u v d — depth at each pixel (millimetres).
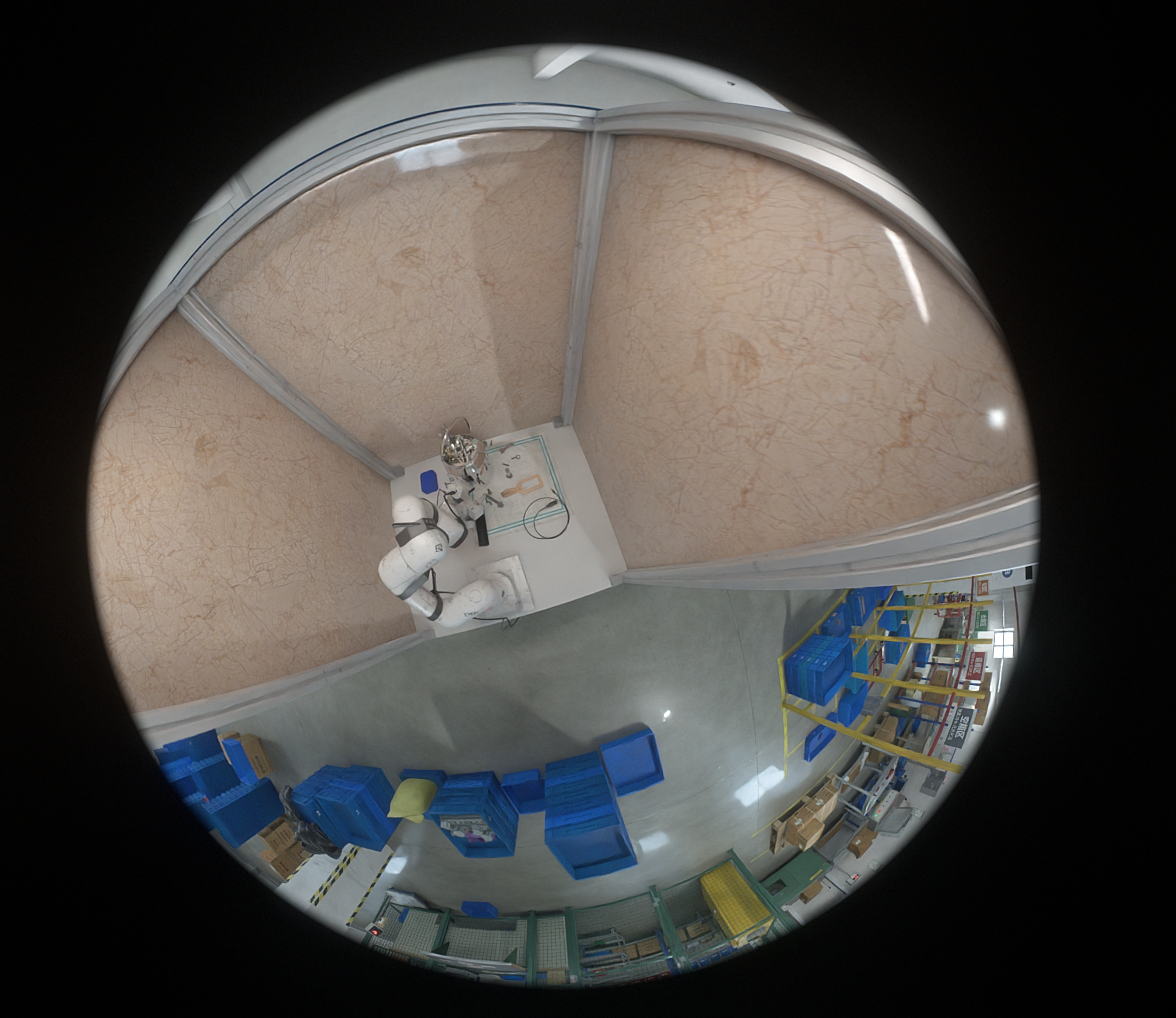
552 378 763
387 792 989
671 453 422
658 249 217
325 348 333
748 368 204
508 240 296
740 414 244
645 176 133
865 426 104
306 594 362
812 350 124
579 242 317
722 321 204
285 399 347
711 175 77
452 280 344
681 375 318
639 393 451
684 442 375
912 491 74
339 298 255
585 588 860
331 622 409
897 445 80
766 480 237
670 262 216
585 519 922
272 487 320
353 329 337
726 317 195
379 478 832
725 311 192
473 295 398
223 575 168
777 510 231
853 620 1600
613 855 605
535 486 939
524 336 563
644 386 425
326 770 929
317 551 435
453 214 210
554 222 277
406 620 743
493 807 952
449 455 737
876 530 109
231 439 205
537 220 266
